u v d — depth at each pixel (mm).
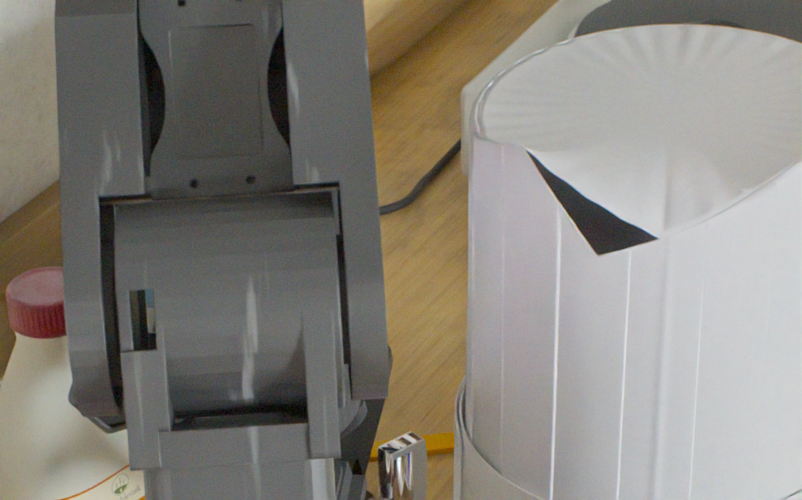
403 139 1422
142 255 531
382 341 534
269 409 552
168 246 532
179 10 561
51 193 1190
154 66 603
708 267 819
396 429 1133
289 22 547
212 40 563
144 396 532
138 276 529
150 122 599
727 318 833
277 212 538
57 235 1190
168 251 531
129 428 533
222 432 535
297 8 548
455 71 1508
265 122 564
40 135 1180
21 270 1167
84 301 530
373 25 1477
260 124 565
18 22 1134
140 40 569
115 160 539
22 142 1166
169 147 564
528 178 823
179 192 566
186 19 561
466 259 1282
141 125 572
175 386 538
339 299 529
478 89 1311
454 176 1373
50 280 981
